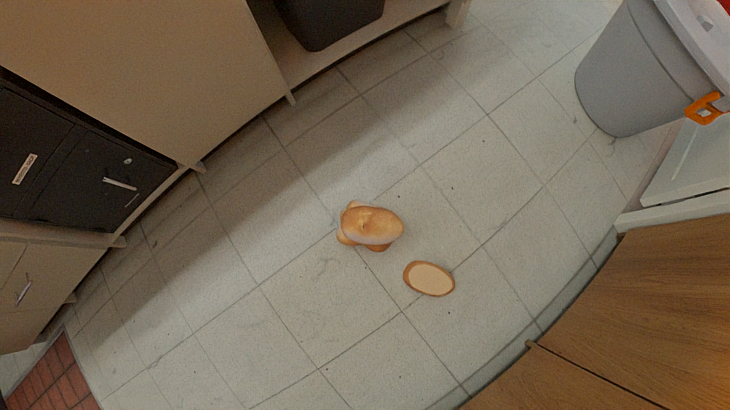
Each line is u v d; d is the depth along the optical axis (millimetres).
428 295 752
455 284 756
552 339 601
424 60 895
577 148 826
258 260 780
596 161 816
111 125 421
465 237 780
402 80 880
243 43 515
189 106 553
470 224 787
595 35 934
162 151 597
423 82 878
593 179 804
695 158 519
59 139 353
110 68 333
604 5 984
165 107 502
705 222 388
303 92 880
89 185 500
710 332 226
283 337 736
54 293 582
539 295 740
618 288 540
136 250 790
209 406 687
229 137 842
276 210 807
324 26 699
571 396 392
